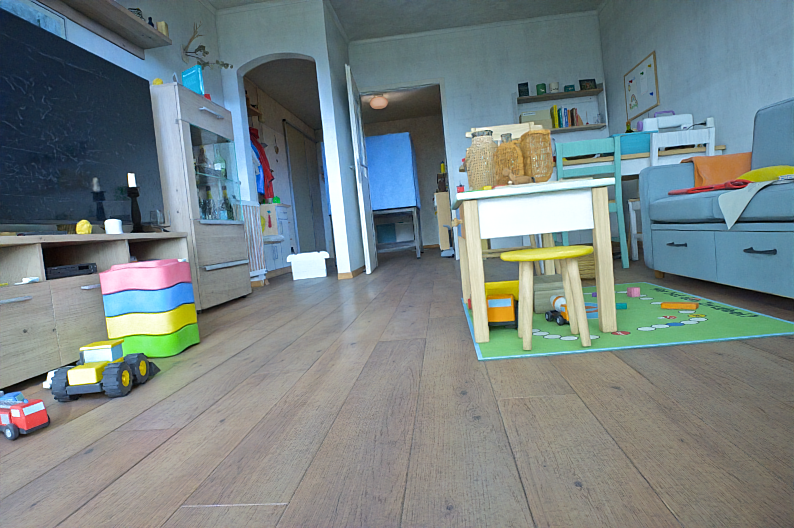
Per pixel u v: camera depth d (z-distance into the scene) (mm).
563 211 1549
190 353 1906
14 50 1868
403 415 1049
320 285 4201
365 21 5114
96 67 2356
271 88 7028
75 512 758
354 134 4757
